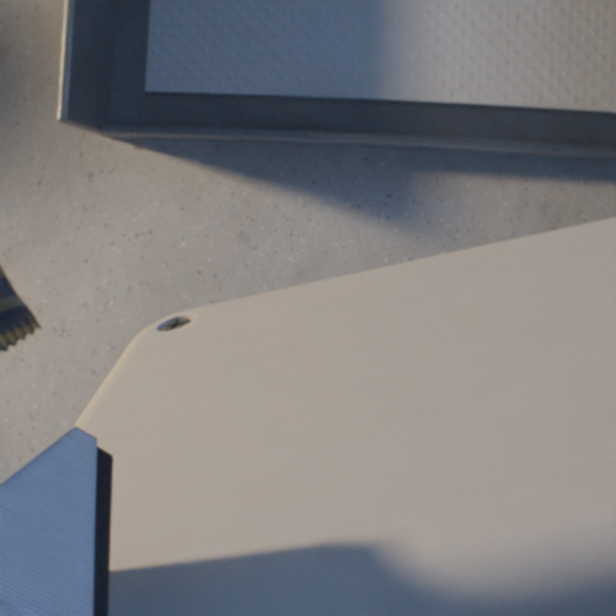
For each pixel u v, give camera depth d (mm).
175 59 382
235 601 87
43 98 394
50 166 395
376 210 384
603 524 82
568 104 370
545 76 370
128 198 393
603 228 138
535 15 370
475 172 380
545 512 85
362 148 384
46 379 399
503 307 124
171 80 383
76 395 398
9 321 393
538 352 111
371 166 384
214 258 391
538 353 111
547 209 379
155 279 393
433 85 374
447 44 373
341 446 104
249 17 379
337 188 385
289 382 121
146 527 100
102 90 376
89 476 86
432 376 113
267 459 106
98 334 396
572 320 116
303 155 386
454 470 95
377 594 84
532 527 84
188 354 136
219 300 391
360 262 386
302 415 112
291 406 115
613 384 101
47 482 81
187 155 390
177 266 392
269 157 387
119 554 96
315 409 113
